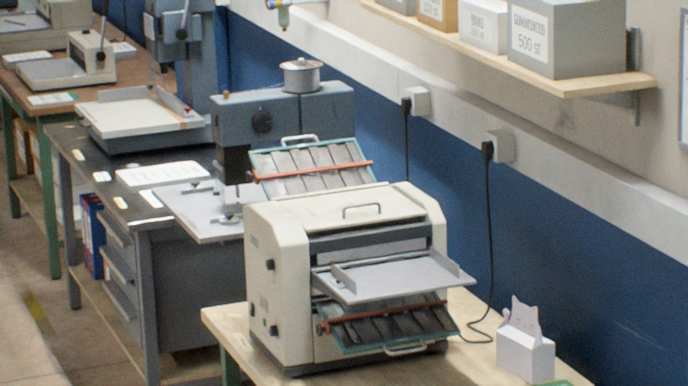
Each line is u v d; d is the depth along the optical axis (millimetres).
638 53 4096
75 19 8560
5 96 8308
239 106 5302
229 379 4995
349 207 4459
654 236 4014
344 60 5873
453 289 5084
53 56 8476
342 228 4630
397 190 4695
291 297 4392
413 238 4475
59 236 7671
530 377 4387
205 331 6108
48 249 7690
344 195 4667
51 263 7684
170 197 5528
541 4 4024
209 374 6108
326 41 6023
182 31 6632
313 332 4441
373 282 4273
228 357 4976
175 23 6662
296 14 6316
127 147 6635
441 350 4629
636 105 4130
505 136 4660
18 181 8546
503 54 4302
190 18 6679
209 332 6115
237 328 4837
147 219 5848
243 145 5355
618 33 4042
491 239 4764
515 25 4177
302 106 5367
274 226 4386
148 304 5954
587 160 4314
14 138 9364
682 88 3926
